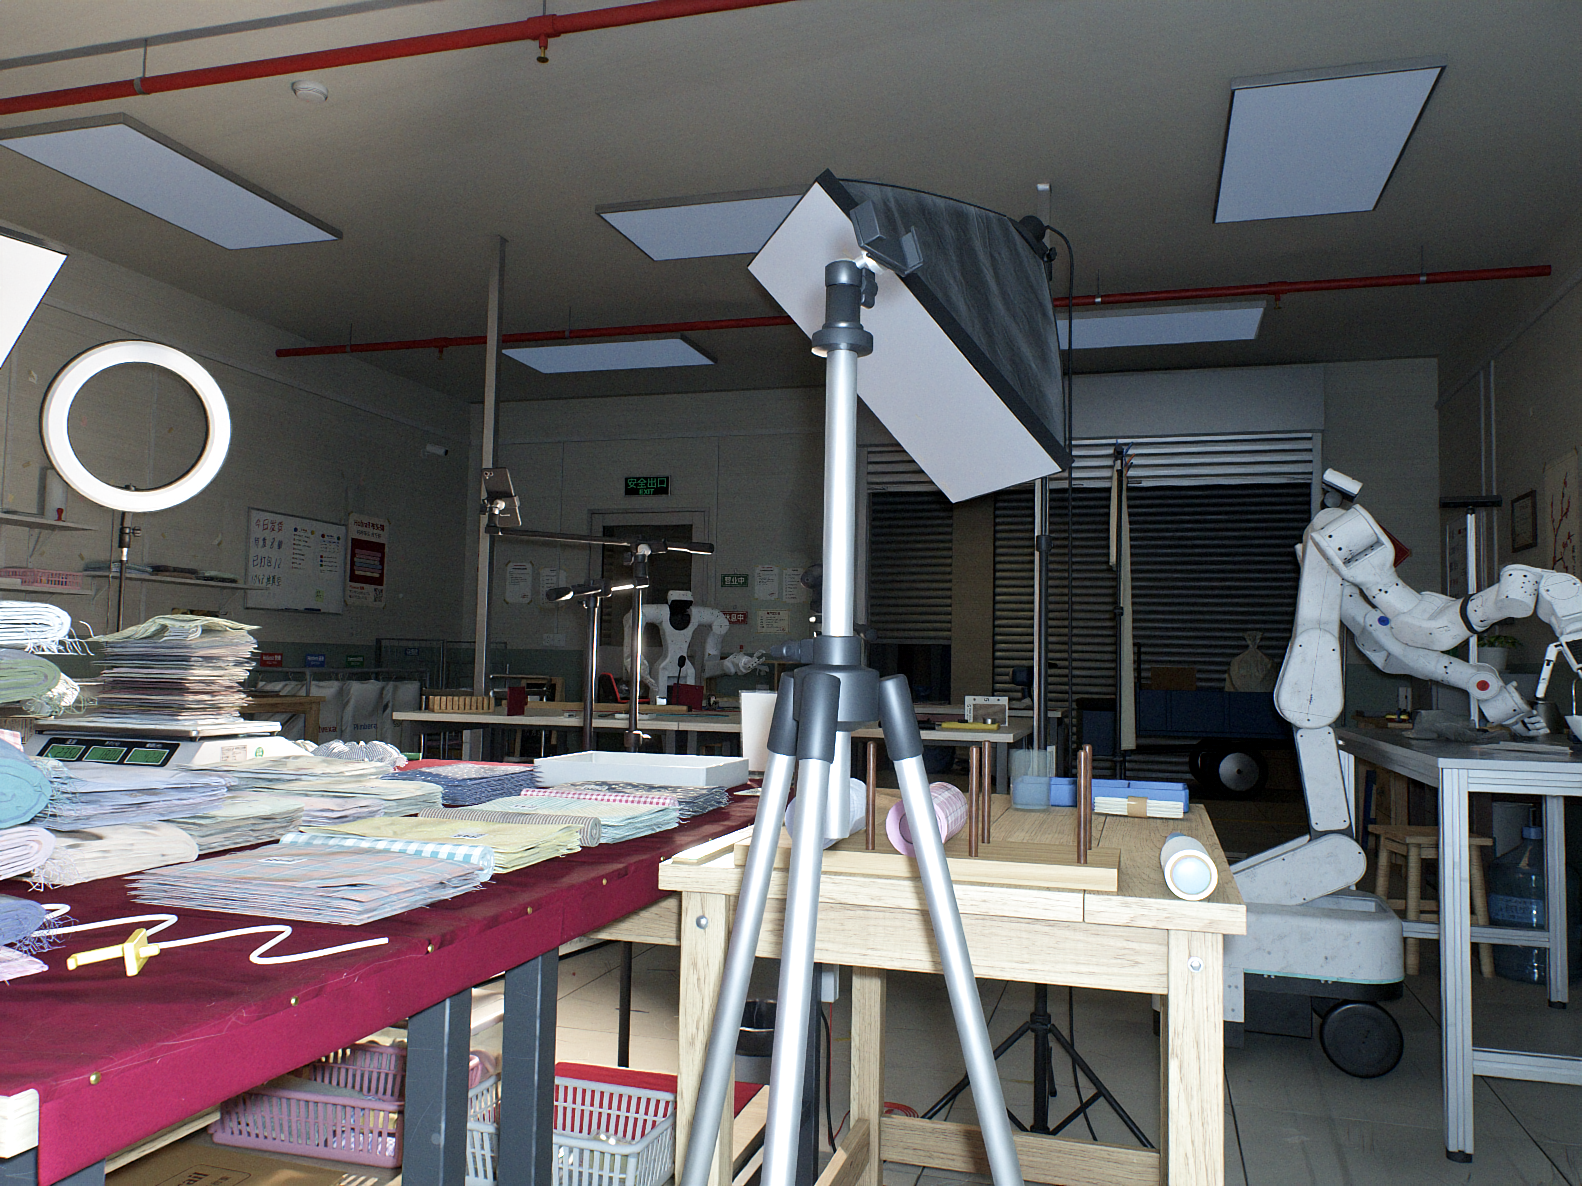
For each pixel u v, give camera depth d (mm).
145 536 6129
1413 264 5599
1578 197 4783
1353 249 5418
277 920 964
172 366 3160
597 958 3941
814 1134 2135
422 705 5548
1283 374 7271
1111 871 1182
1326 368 7392
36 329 5543
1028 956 1210
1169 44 3680
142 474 6127
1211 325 6527
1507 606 2692
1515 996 3698
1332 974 2929
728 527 8439
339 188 4949
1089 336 6791
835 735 785
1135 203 4937
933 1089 2779
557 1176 1660
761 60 3829
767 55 3796
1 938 774
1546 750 2698
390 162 4678
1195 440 7518
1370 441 7292
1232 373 7356
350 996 816
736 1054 2341
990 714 4537
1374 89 3865
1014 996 3585
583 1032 3153
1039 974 1206
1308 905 3284
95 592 5854
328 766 1810
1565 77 3833
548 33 3350
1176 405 7437
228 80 3671
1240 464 7426
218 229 5358
